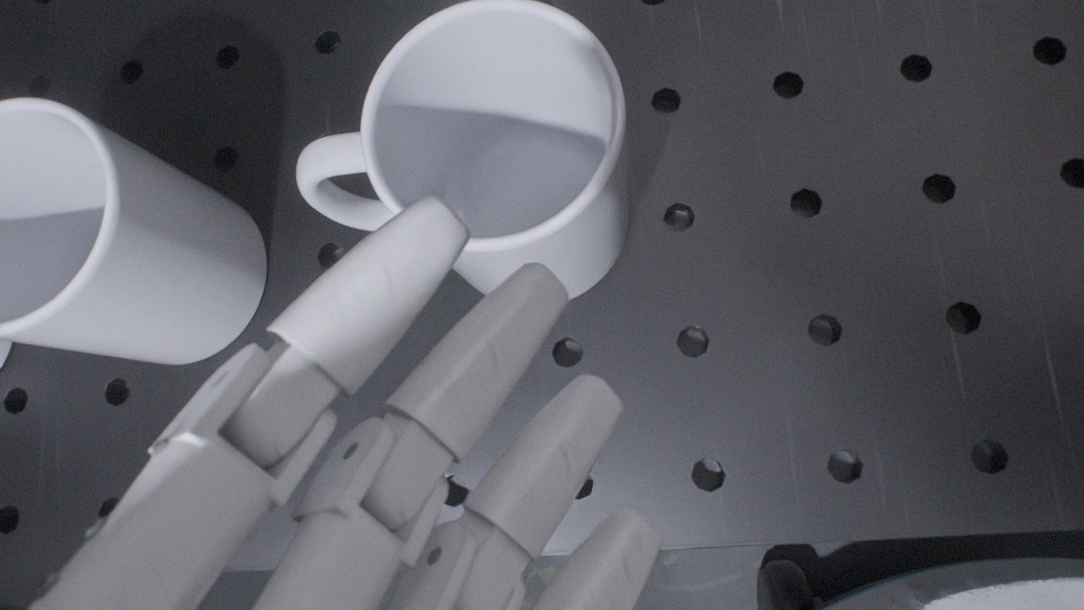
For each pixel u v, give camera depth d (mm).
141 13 353
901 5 296
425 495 98
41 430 319
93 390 319
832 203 286
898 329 273
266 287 315
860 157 287
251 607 1115
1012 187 277
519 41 236
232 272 290
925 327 272
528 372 291
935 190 292
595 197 204
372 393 299
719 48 305
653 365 284
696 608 1020
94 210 306
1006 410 262
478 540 104
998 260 272
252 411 84
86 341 249
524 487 106
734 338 282
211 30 345
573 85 251
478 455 288
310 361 89
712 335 283
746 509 269
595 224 224
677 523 272
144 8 353
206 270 273
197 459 77
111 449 312
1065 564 732
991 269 272
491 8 219
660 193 297
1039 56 296
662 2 313
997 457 267
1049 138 278
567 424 111
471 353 103
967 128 283
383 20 332
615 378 286
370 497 95
